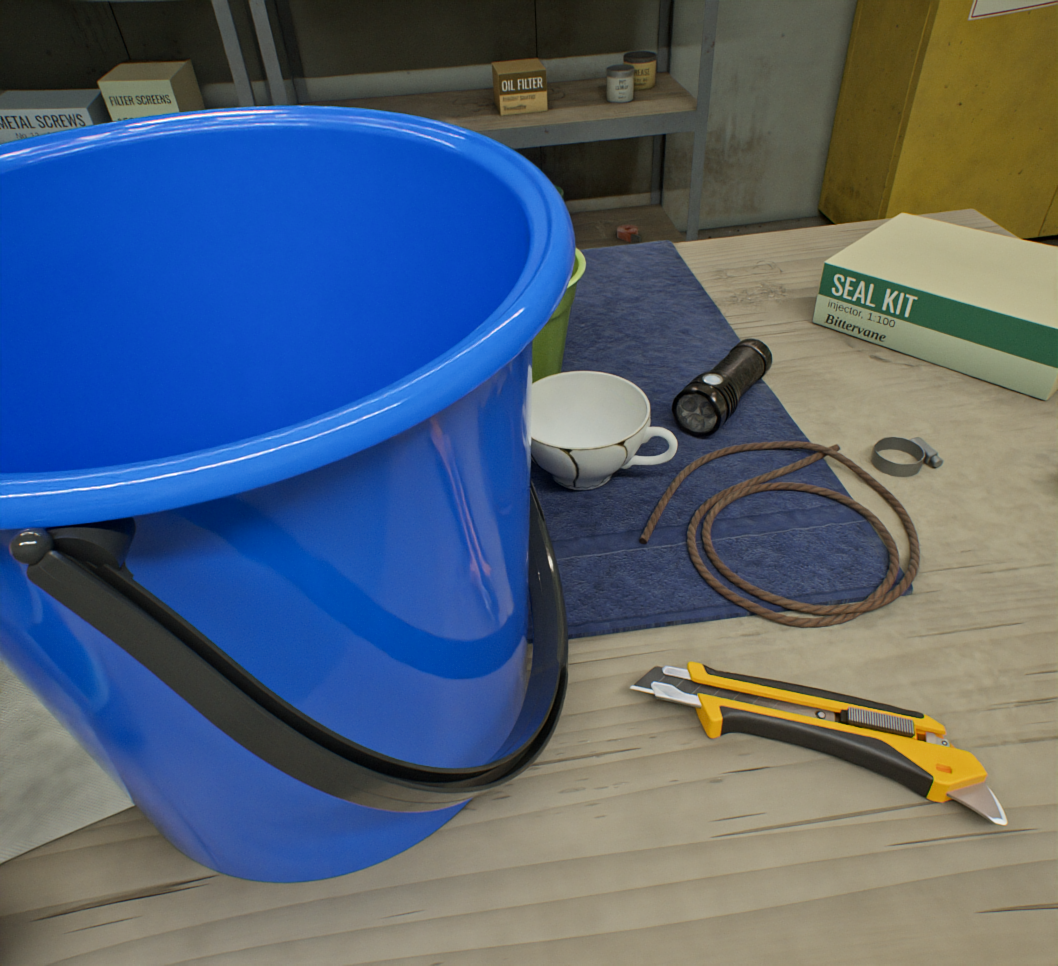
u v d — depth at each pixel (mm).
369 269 421
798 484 571
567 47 2637
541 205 302
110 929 374
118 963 364
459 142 355
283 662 268
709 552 524
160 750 298
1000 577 511
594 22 2606
